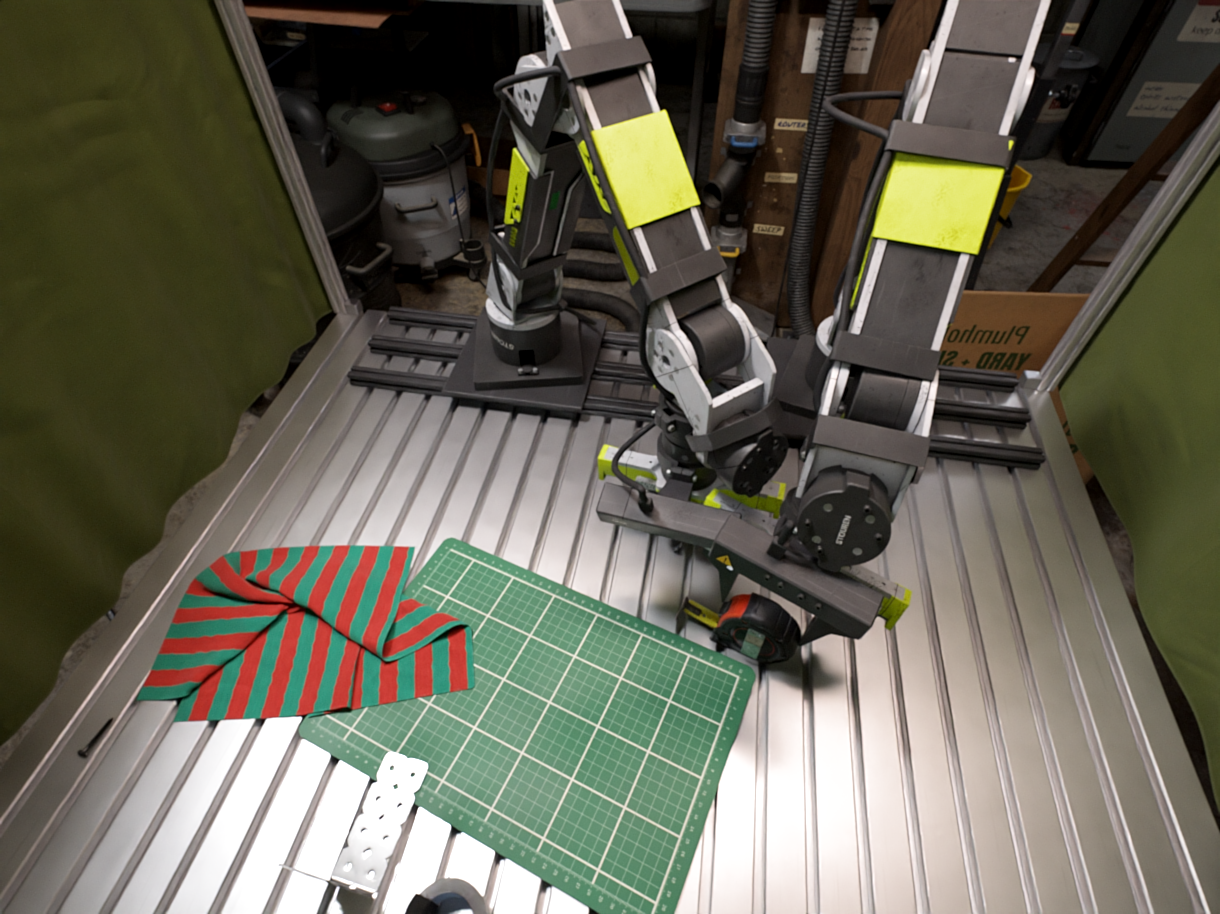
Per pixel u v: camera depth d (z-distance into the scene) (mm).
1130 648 647
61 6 568
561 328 918
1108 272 766
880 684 625
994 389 884
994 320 1413
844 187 1663
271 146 822
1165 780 569
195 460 778
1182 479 665
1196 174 665
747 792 564
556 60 469
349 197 1567
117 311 644
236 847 540
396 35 3109
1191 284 668
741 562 493
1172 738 592
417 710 609
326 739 592
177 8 674
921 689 621
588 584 698
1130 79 2564
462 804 556
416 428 850
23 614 603
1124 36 2637
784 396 824
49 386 598
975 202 447
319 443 834
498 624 665
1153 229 714
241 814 556
